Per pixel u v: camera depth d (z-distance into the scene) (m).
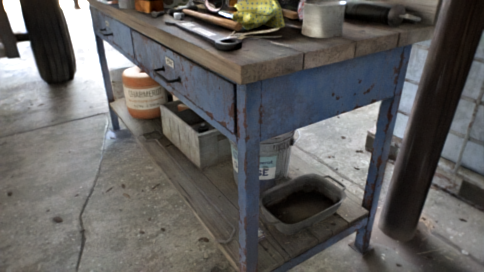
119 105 2.172
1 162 1.983
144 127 1.898
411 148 1.232
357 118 2.406
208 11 1.236
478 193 1.530
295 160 1.578
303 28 0.880
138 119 1.989
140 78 1.871
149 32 1.065
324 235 1.167
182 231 1.475
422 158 1.222
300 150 2.050
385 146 1.145
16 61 3.799
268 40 0.840
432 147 1.195
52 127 2.366
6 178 1.842
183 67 1.001
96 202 1.655
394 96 1.059
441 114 1.138
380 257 1.334
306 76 0.824
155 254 1.366
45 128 2.354
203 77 0.903
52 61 2.745
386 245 1.386
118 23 1.492
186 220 1.535
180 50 0.894
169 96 2.146
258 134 0.812
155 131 1.846
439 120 1.148
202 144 1.480
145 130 1.866
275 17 0.935
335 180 1.322
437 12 0.942
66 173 1.874
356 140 2.136
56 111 2.600
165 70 1.138
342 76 0.894
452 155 1.621
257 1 0.952
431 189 1.694
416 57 1.643
